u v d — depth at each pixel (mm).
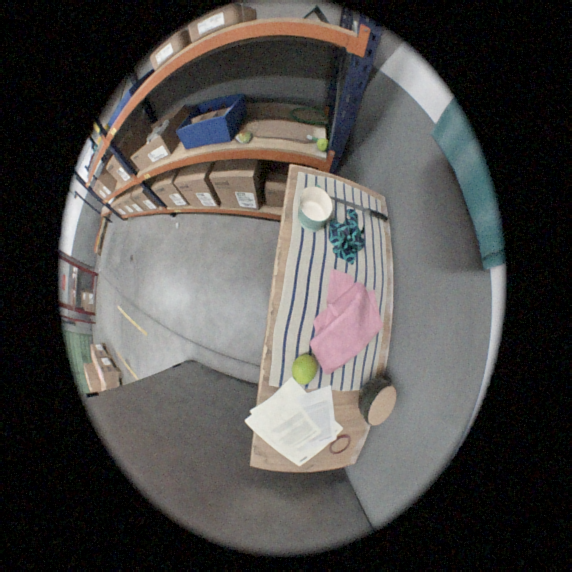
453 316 138
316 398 359
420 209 275
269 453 318
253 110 719
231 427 566
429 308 232
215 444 407
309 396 360
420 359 226
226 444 435
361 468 243
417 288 293
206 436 430
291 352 384
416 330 270
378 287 416
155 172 705
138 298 1267
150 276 1321
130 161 557
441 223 189
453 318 137
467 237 95
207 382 921
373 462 212
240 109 585
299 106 733
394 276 419
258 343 1235
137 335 1180
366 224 453
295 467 304
